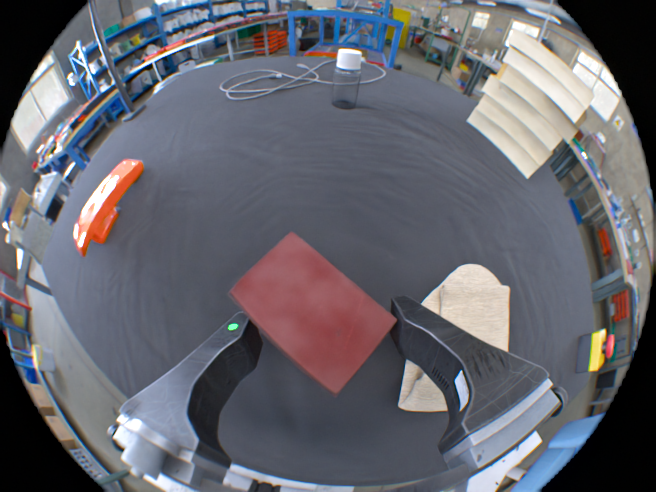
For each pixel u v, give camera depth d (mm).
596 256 990
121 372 93
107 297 123
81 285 120
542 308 132
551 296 138
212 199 177
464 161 225
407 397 101
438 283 149
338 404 108
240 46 3256
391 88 316
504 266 157
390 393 111
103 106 484
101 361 90
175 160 205
